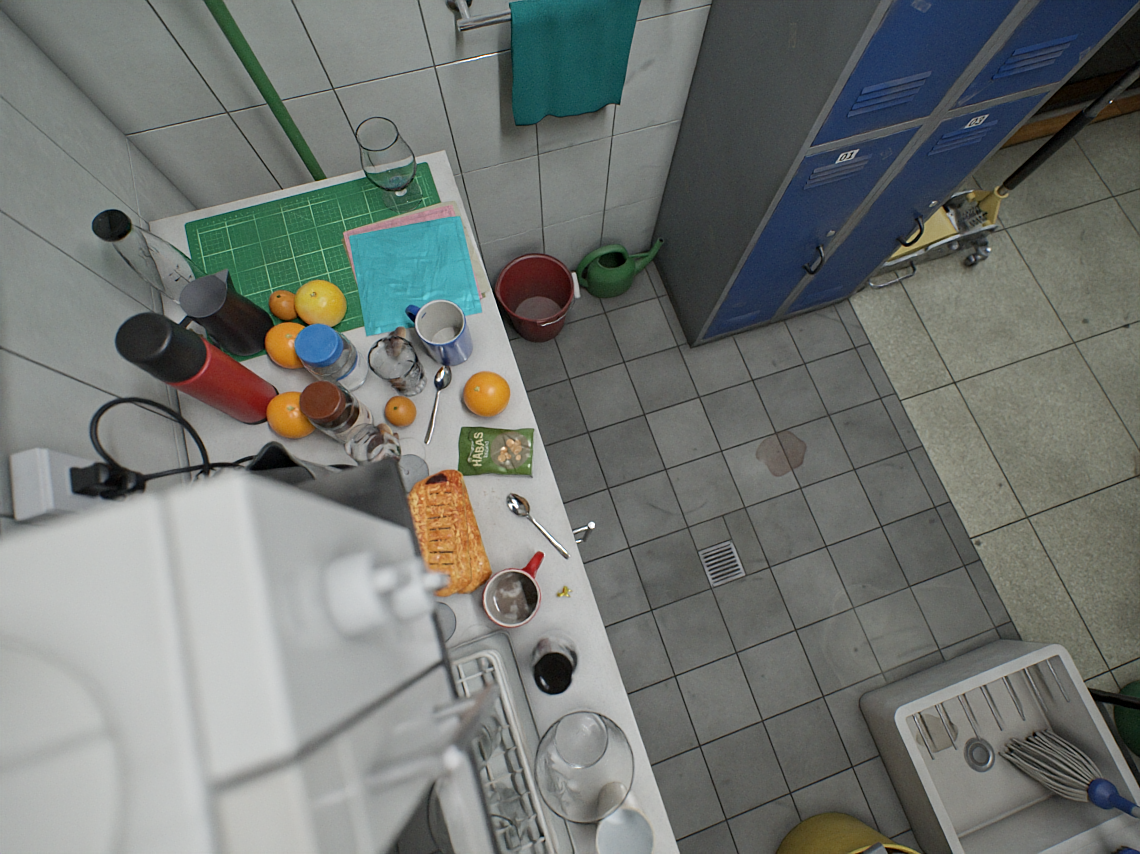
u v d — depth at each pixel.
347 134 1.182
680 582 1.735
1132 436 1.929
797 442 1.872
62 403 0.683
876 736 1.608
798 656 1.692
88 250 0.823
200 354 0.726
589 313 1.967
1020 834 1.485
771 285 1.621
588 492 1.798
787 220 1.282
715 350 1.949
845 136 1.048
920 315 2.020
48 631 0.204
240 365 0.825
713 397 1.902
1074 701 1.530
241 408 0.848
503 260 1.802
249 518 0.222
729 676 1.669
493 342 0.974
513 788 0.792
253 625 0.210
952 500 1.841
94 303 0.798
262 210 1.022
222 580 0.213
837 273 1.705
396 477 0.495
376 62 1.057
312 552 0.268
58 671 0.196
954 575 1.776
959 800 1.579
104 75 0.927
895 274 2.061
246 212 1.019
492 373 0.894
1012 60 0.994
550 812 0.786
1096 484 1.877
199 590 0.212
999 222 2.141
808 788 1.598
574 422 1.859
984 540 1.810
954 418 1.919
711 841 1.553
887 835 1.575
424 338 0.869
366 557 0.277
